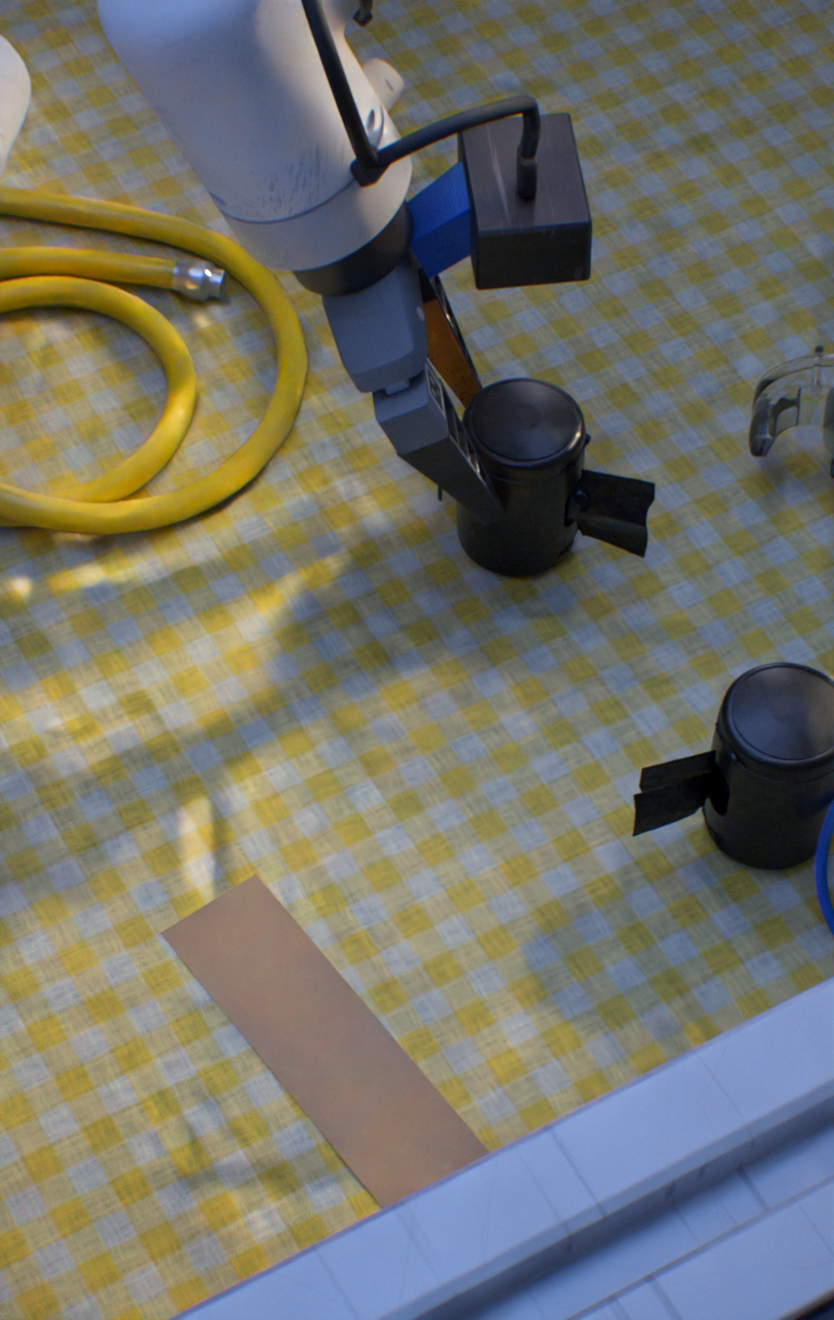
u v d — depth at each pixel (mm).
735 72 1438
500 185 1072
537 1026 1099
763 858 1132
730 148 1404
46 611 1218
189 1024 1096
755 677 1105
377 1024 1097
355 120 986
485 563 1228
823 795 1101
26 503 1220
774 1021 372
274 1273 349
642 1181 358
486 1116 1075
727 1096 365
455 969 1114
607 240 1363
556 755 1177
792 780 1086
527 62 1440
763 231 1369
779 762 1081
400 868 1142
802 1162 370
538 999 1106
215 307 1330
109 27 978
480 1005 1104
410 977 1111
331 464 1272
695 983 1112
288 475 1268
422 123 1410
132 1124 1069
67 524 1223
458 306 1334
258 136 999
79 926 1122
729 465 1277
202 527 1248
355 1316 346
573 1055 1091
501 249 1064
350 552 1241
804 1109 366
